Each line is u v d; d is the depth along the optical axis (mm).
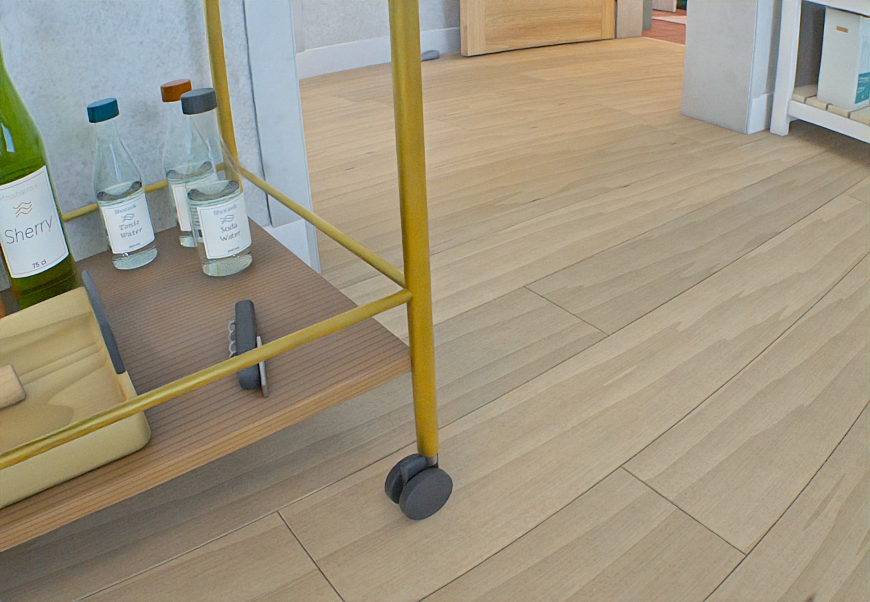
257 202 786
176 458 371
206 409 411
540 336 753
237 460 588
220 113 652
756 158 1315
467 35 2274
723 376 672
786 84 1411
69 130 598
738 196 1118
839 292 815
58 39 547
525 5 2385
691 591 443
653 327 760
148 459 368
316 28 2077
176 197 587
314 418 641
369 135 1466
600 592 453
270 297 534
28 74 541
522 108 1643
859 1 1155
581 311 796
